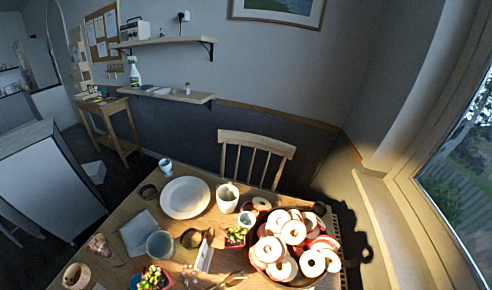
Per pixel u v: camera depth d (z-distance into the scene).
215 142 1.217
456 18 0.149
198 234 0.380
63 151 0.533
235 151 1.212
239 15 0.651
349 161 0.685
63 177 0.522
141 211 0.397
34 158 0.363
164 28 0.776
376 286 0.257
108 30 0.830
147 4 0.687
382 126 0.471
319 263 0.294
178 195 0.476
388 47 0.438
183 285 0.256
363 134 0.604
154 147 1.518
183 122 1.192
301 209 0.462
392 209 0.392
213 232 0.390
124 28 0.707
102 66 1.081
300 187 1.246
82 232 0.708
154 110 1.210
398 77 0.389
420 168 0.354
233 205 0.414
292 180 1.224
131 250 0.285
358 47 0.582
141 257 0.284
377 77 0.527
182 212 0.418
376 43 0.525
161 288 0.211
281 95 0.866
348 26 0.543
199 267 0.263
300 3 0.544
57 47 1.070
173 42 0.722
